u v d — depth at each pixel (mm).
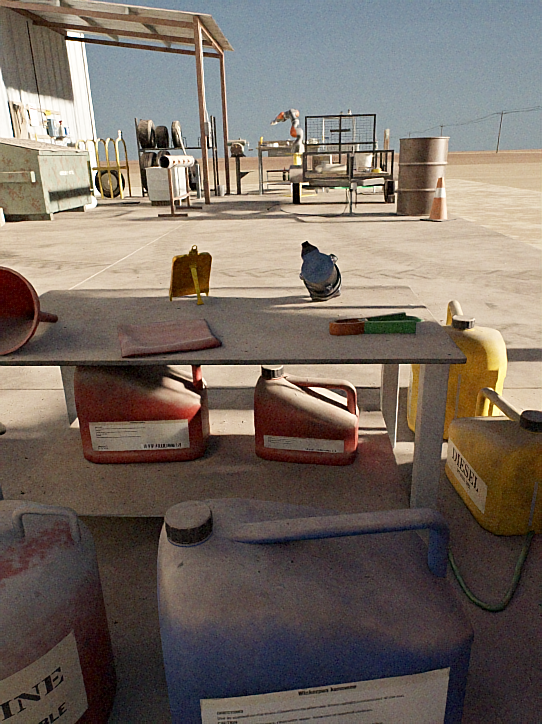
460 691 676
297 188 8474
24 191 7054
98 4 8233
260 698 611
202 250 4628
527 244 4480
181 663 595
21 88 9118
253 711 616
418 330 1002
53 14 9385
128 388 1138
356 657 604
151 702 787
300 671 600
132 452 1186
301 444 1160
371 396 1757
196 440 1192
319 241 4935
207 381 1911
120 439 1175
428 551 728
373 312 1124
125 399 1142
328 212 7392
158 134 10955
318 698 621
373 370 1968
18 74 9071
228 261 4106
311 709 626
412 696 639
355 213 7174
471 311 2656
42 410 1723
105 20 9374
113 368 1157
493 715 755
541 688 791
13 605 612
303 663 598
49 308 1224
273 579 618
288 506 773
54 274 3808
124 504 1059
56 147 7743
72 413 1459
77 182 8105
